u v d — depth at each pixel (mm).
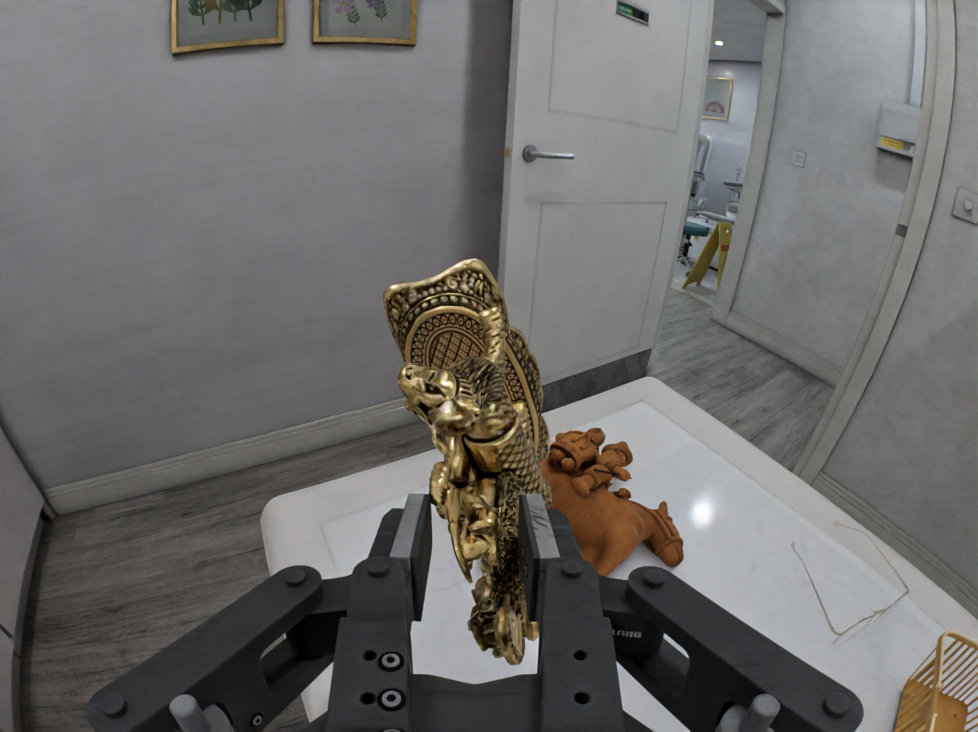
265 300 1210
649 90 1282
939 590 308
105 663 698
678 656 83
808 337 2198
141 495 1219
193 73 808
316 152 1084
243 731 58
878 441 1113
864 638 286
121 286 950
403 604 79
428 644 319
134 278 963
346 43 967
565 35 1034
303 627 79
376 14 954
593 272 1546
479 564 395
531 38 993
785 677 53
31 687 530
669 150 1467
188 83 814
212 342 1174
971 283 759
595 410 628
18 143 610
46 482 1001
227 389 1265
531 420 224
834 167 1793
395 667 58
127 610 852
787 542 407
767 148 2102
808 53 1667
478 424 164
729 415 1830
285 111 984
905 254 925
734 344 2486
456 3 1040
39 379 890
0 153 586
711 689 62
